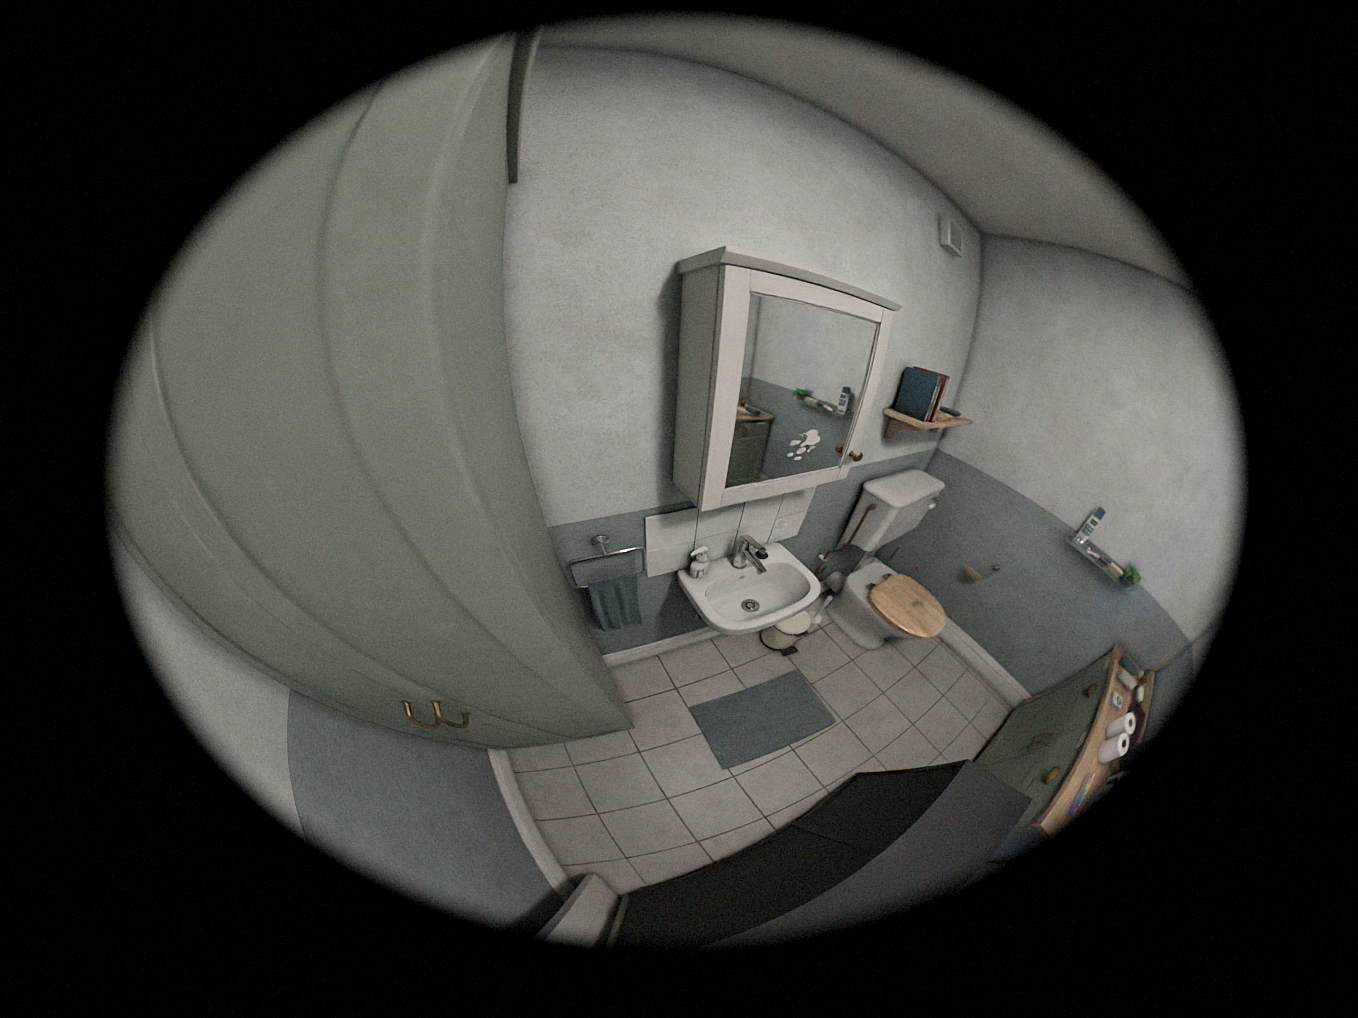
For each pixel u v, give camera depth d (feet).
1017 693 2.353
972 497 3.941
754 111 0.664
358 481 0.427
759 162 1.074
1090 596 1.696
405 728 1.202
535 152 0.702
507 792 1.770
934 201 1.463
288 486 0.339
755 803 2.076
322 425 0.337
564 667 1.111
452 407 0.466
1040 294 1.707
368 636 0.634
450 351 0.444
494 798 1.495
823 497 3.656
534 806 1.804
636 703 3.789
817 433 2.203
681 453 2.251
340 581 0.503
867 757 2.512
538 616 0.827
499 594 0.713
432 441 0.444
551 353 1.616
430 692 0.925
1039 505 2.767
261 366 0.200
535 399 1.747
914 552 5.215
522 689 1.207
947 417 2.994
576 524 2.441
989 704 2.623
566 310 1.489
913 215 1.588
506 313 1.363
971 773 0.778
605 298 1.525
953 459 4.187
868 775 1.995
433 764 1.257
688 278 1.526
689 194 1.195
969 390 3.573
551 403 1.804
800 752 2.852
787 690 3.946
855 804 1.413
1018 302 2.123
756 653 4.706
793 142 0.934
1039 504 2.767
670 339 1.836
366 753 0.707
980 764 1.356
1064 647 1.861
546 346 1.578
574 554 2.629
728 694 3.970
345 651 0.591
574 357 1.686
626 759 2.840
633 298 1.582
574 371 1.739
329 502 0.410
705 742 3.162
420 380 0.378
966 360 3.407
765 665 4.465
